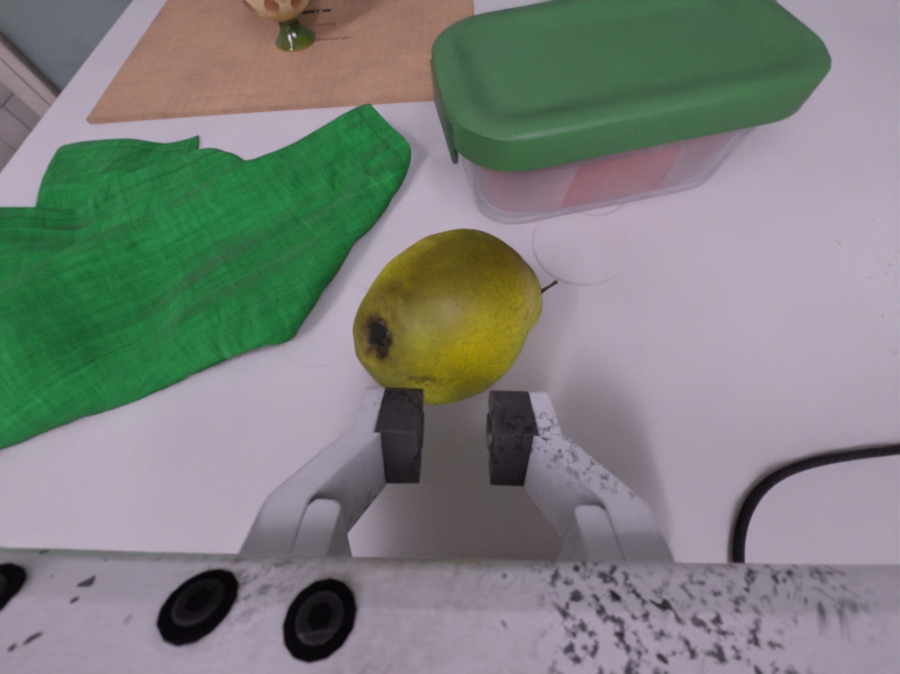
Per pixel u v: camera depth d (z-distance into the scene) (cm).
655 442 15.4
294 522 6.1
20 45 43.0
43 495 16.0
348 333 18.6
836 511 13.9
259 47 30.3
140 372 17.1
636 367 16.9
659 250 19.6
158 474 16.1
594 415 16.1
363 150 22.2
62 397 16.1
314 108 26.8
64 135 27.4
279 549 5.7
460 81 16.0
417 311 10.5
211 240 20.1
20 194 24.8
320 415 16.8
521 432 8.1
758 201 20.6
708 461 15.0
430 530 14.5
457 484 15.2
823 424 15.3
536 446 7.9
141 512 15.4
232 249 19.5
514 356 12.9
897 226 19.4
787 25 16.4
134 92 28.6
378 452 8.1
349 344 18.3
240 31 31.7
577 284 19.0
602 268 19.3
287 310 17.3
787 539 13.6
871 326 17.0
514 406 8.8
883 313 17.3
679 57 16.5
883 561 13.2
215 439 16.6
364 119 22.7
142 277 19.2
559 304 18.6
